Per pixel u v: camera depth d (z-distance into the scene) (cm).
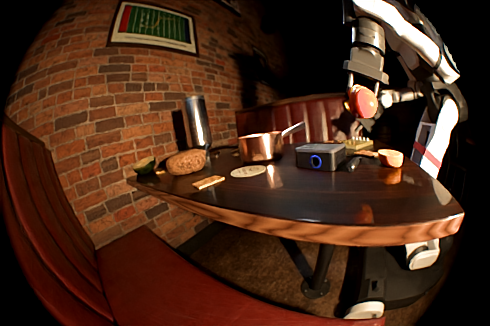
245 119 145.5
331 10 274.5
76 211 44.0
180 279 37.6
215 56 129.8
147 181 52.4
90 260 30.4
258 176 35.8
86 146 51.3
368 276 35.8
